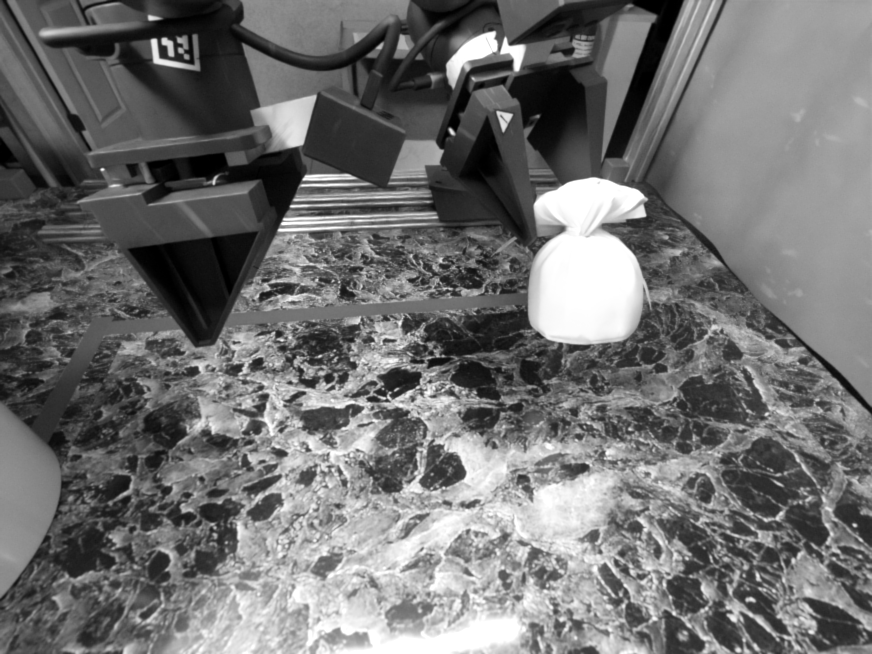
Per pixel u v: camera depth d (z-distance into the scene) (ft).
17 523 1.038
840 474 1.399
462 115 0.948
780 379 1.678
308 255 2.050
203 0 0.481
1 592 1.025
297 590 1.081
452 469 1.332
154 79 0.603
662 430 1.477
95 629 1.002
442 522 1.218
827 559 1.210
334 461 1.327
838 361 1.724
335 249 2.096
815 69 1.736
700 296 2.009
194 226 0.605
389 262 2.050
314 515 1.211
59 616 1.015
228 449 1.334
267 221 0.638
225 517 1.193
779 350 1.790
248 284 1.880
